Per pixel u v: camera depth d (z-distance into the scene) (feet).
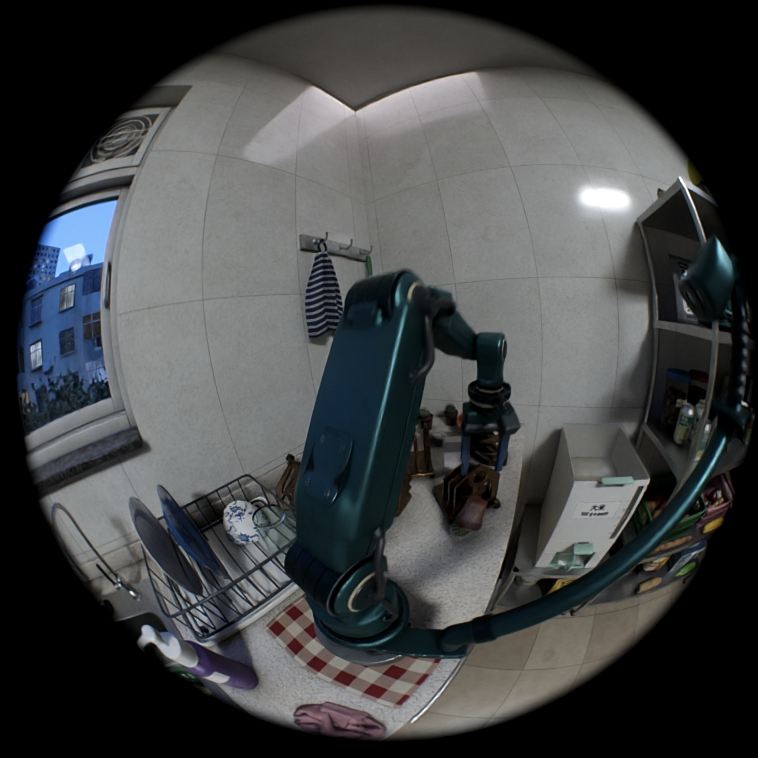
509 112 1.324
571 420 2.144
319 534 0.410
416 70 1.291
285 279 1.959
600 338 1.785
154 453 0.983
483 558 0.960
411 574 0.947
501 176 1.848
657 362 1.293
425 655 0.329
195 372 1.315
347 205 2.573
